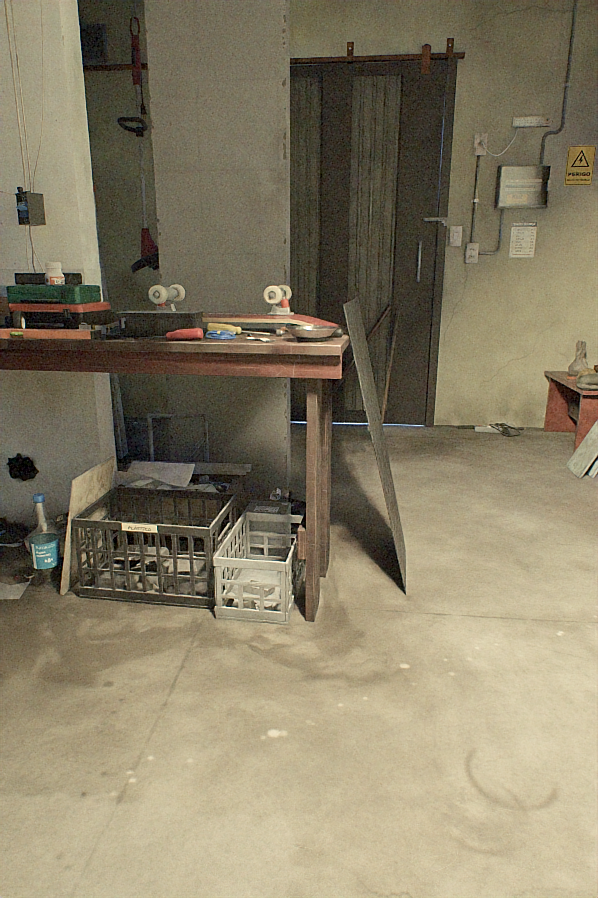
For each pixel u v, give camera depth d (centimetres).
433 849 107.3
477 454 344.7
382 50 355.6
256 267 261.2
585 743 131.6
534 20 343.7
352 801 117.0
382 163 368.4
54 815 113.9
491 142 362.8
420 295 384.5
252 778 122.4
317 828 111.3
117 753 128.7
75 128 203.5
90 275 218.1
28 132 202.2
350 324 179.5
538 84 352.1
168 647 165.5
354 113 363.1
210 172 252.5
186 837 109.5
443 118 359.0
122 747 130.4
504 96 355.5
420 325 389.6
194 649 164.6
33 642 167.6
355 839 109.2
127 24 365.7
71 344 161.4
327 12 353.2
